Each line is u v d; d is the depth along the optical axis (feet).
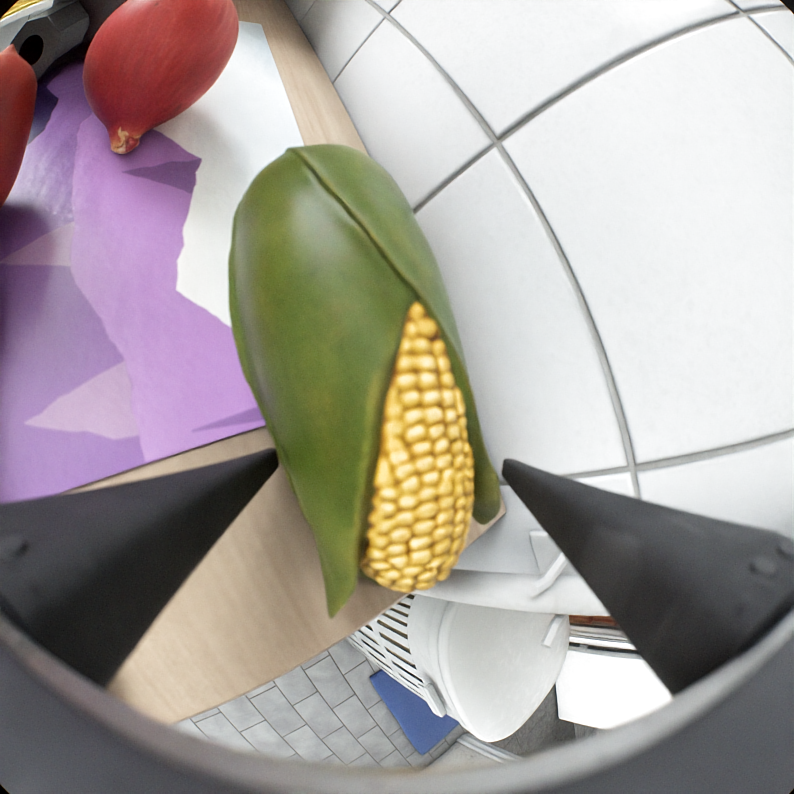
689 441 0.308
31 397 0.187
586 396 0.407
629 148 0.259
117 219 0.264
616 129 0.258
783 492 0.204
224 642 0.252
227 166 0.366
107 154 0.249
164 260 0.299
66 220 0.218
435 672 1.414
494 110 0.362
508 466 0.306
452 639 1.383
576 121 0.290
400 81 0.450
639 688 3.320
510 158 0.384
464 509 0.262
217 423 0.309
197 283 0.321
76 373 0.224
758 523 0.233
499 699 1.435
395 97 0.473
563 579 0.396
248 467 0.241
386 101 0.491
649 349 0.328
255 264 0.233
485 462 0.287
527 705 1.563
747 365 0.234
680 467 0.321
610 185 0.298
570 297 0.389
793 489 0.192
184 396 0.293
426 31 0.361
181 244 0.314
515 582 0.446
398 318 0.222
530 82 0.303
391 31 0.406
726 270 0.228
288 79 0.483
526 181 0.378
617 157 0.275
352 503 0.221
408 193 0.532
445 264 0.522
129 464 0.245
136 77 0.167
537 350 0.447
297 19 0.580
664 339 0.310
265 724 2.091
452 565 0.269
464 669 1.365
